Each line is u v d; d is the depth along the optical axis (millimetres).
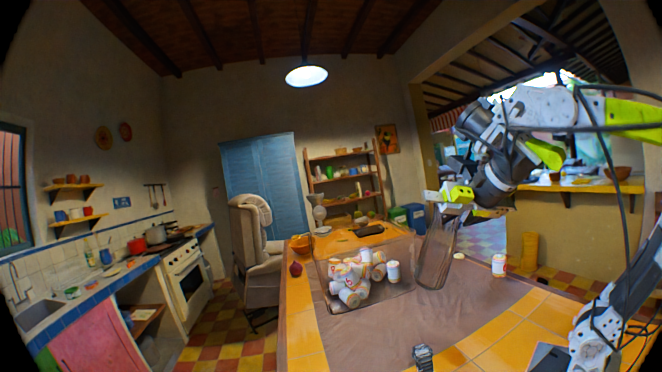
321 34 2729
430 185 3532
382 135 3511
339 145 3348
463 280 625
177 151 2744
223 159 2522
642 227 598
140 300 1300
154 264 1330
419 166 3606
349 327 528
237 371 1139
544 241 1587
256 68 3033
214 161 2886
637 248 622
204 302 2009
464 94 6149
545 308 364
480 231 2922
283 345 482
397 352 406
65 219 875
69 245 860
